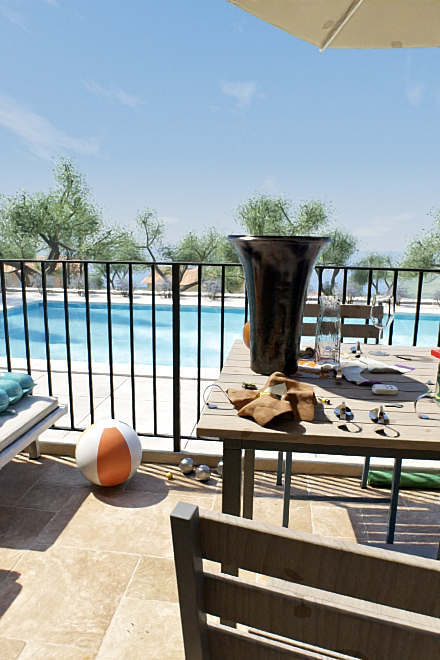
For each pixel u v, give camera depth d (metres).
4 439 1.760
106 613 1.365
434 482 2.076
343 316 1.942
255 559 0.442
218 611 0.487
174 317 2.181
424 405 1.070
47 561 1.584
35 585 1.468
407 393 1.154
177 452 2.311
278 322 1.244
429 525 1.824
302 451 0.953
